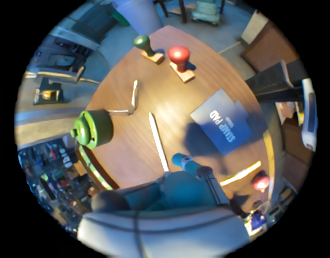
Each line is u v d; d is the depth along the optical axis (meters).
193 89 0.142
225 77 0.123
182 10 0.463
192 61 0.133
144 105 0.167
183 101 0.149
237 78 0.117
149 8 0.352
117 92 0.179
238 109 0.114
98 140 0.154
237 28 0.522
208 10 0.330
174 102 0.153
